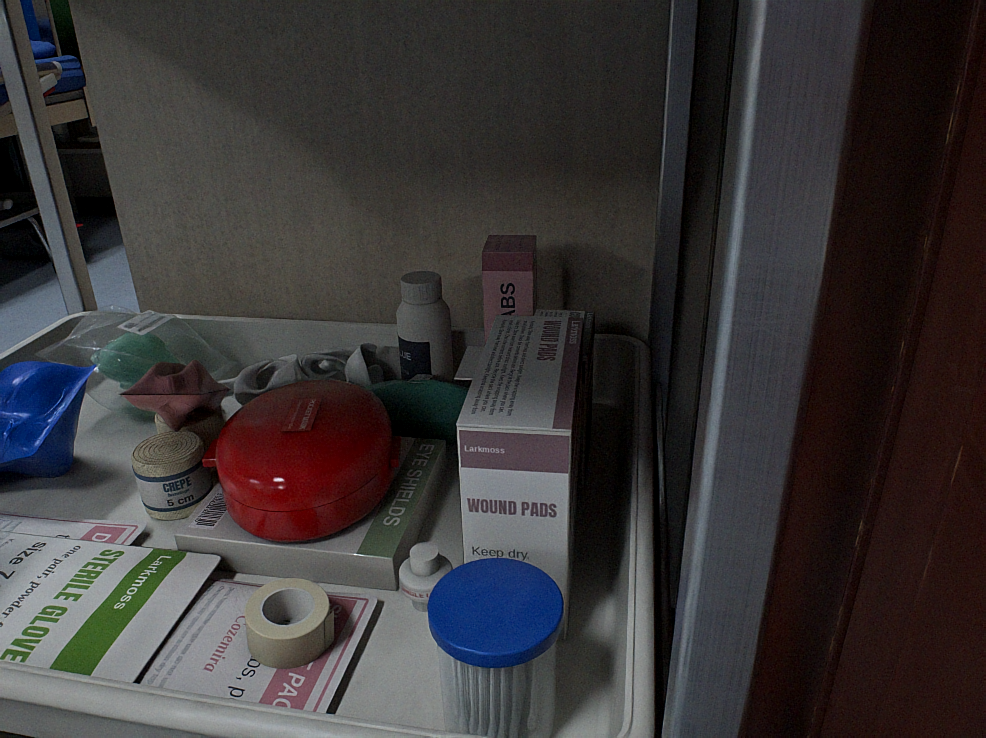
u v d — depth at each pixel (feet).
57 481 2.018
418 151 2.352
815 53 0.484
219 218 2.575
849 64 0.483
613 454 2.071
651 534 1.457
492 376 1.447
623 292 2.432
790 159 0.515
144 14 2.314
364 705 1.348
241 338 2.507
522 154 2.298
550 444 1.279
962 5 0.568
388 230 2.484
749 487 0.633
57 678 1.160
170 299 2.754
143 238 2.663
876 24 0.782
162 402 1.798
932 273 0.633
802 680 0.941
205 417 1.983
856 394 0.796
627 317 2.467
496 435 1.287
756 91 0.501
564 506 1.331
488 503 1.352
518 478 1.319
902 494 0.665
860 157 0.823
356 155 2.393
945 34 0.600
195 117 2.432
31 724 1.265
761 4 0.478
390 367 2.444
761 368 0.585
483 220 2.411
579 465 1.901
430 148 2.341
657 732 1.296
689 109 2.023
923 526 0.614
